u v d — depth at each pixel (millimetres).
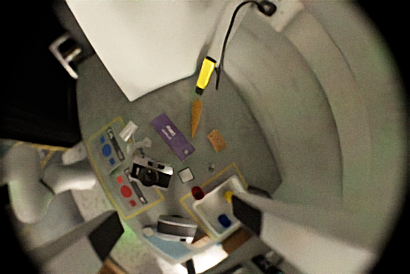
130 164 265
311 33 72
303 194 320
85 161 334
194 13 110
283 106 271
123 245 333
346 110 92
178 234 223
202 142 328
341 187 147
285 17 77
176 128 290
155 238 244
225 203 317
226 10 116
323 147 193
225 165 338
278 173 399
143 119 291
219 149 322
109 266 440
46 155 498
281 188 452
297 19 71
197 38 184
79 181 254
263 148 389
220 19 141
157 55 182
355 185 92
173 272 367
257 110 381
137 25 87
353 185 98
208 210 301
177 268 382
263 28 156
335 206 167
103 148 242
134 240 362
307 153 256
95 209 328
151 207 263
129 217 237
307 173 278
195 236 280
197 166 315
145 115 293
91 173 338
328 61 81
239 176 346
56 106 467
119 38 90
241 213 58
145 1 53
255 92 340
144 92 283
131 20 73
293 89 210
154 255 371
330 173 185
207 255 971
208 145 332
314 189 259
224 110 363
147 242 234
